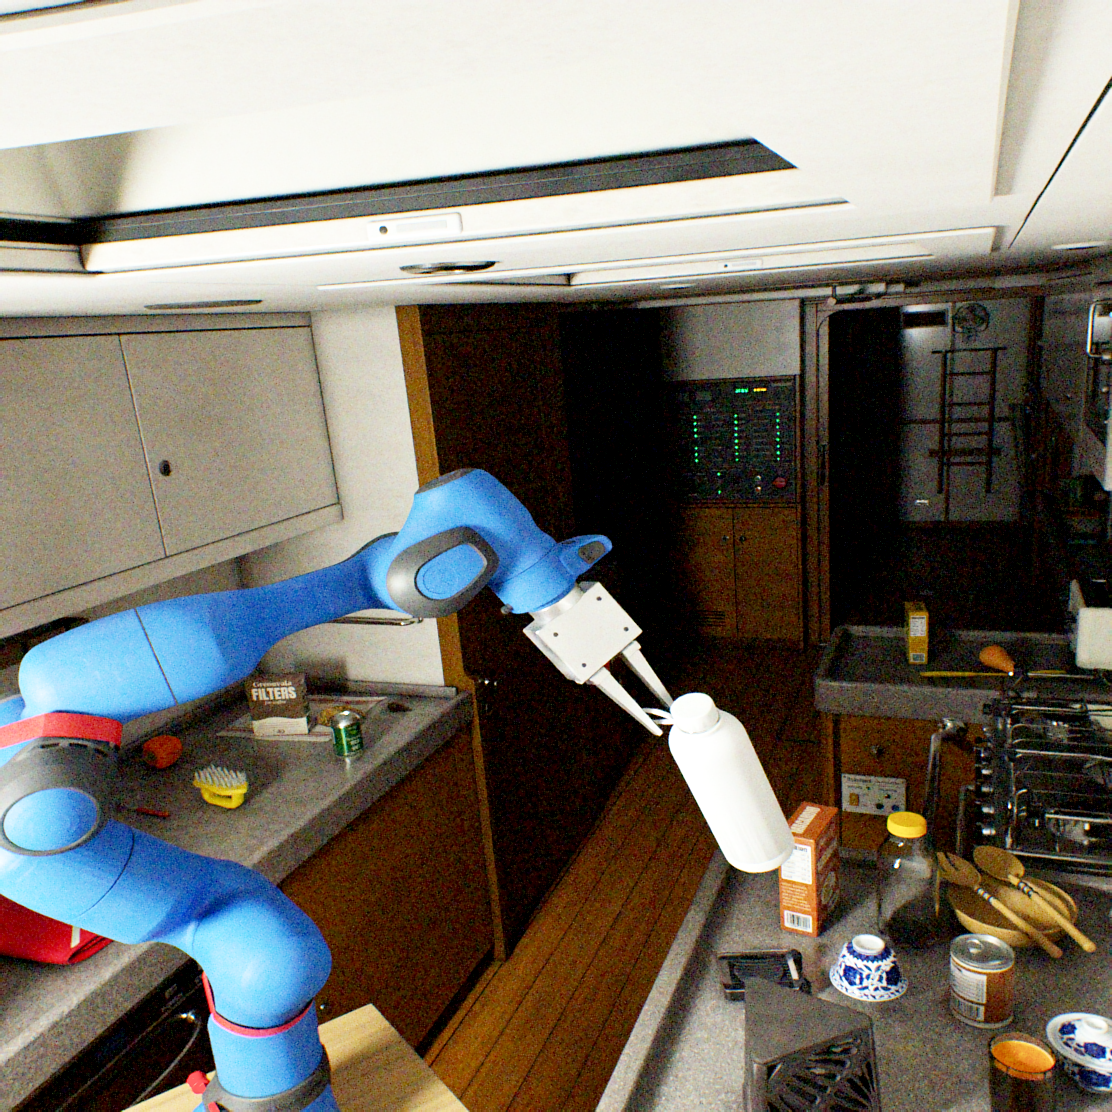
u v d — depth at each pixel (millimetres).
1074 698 2458
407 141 743
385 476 2650
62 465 1898
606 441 8021
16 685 2237
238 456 2342
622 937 3092
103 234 835
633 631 1149
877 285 3973
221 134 790
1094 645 2579
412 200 741
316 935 1089
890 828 1565
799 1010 1196
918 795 2675
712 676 5221
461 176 739
